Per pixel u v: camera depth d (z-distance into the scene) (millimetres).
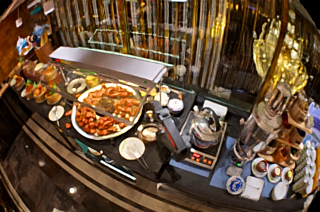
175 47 1546
